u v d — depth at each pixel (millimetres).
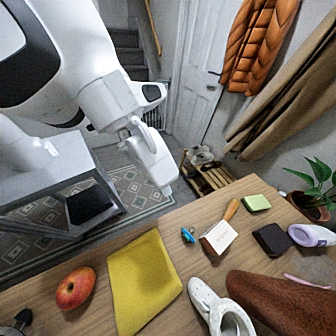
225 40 830
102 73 127
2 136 396
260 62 548
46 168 526
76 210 906
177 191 1349
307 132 567
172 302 258
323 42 377
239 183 481
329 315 117
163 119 2077
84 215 885
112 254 303
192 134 1536
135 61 1985
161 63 1582
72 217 871
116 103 140
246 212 402
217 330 179
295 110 530
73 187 1300
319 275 304
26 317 224
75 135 694
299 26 496
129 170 1501
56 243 962
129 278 267
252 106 639
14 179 481
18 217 1071
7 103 112
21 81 106
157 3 1281
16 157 455
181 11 1016
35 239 971
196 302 236
